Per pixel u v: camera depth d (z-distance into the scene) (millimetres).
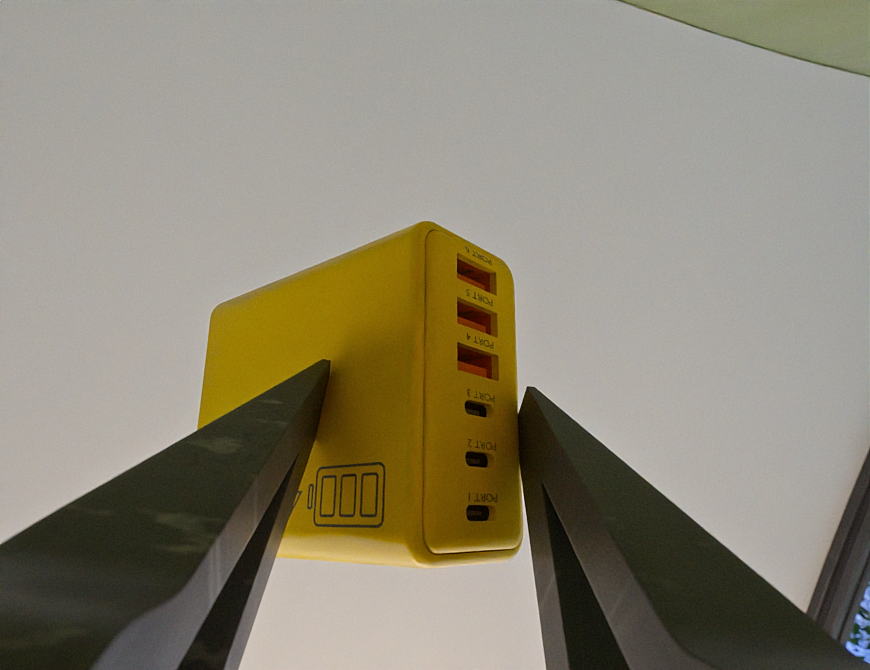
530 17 413
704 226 523
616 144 467
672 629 64
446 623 557
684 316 547
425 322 101
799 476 680
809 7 404
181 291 385
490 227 450
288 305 126
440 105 408
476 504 101
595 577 80
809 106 523
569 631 88
